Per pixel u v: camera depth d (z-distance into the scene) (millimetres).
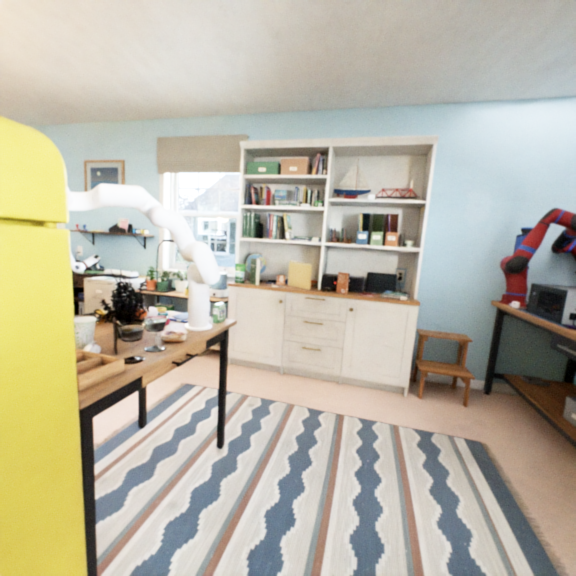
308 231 2976
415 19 1671
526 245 2199
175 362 1179
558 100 2361
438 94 2430
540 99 2390
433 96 2465
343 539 1235
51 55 2234
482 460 1774
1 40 2094
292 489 1473
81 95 2850
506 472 1694
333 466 1647
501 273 2604
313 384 2636
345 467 1645
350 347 2576
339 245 2644
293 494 1444
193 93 2672
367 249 2849
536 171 2452
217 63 2201
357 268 2894
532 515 1417
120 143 3450
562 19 1607
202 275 1332
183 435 1828
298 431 1940
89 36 1992
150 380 1070
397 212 2741
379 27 1748
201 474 1530
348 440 1880
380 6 1598
